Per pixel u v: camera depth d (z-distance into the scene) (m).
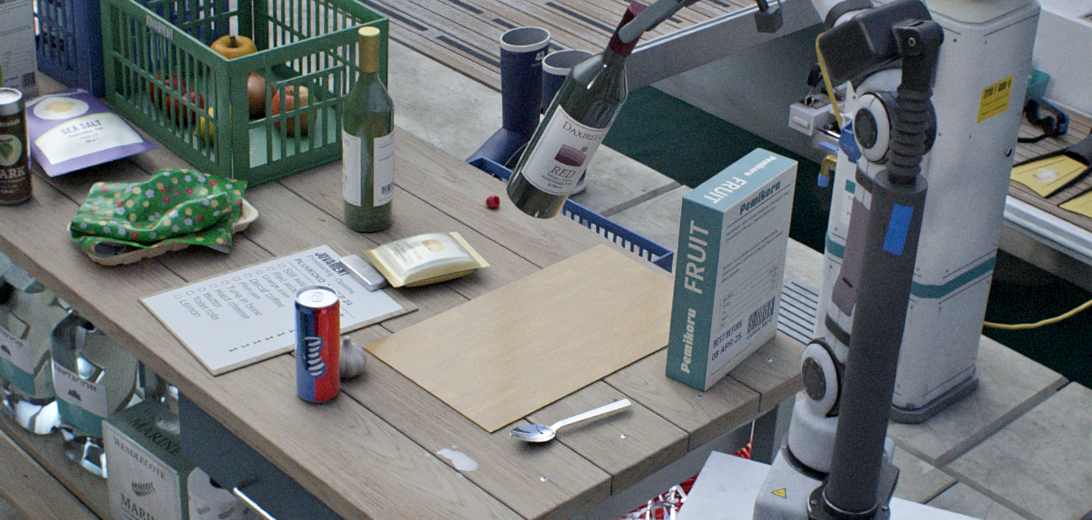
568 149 2.227
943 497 3.721
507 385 2.436
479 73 5.406
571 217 4.220
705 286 2.381
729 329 2.451
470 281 2.670
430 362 2.474
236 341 2.491
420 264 2.625
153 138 3.016
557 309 2.609
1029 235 5.480
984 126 3.663
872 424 1.888
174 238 2.672
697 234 2.357
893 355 1.852
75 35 3.094
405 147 3.032
